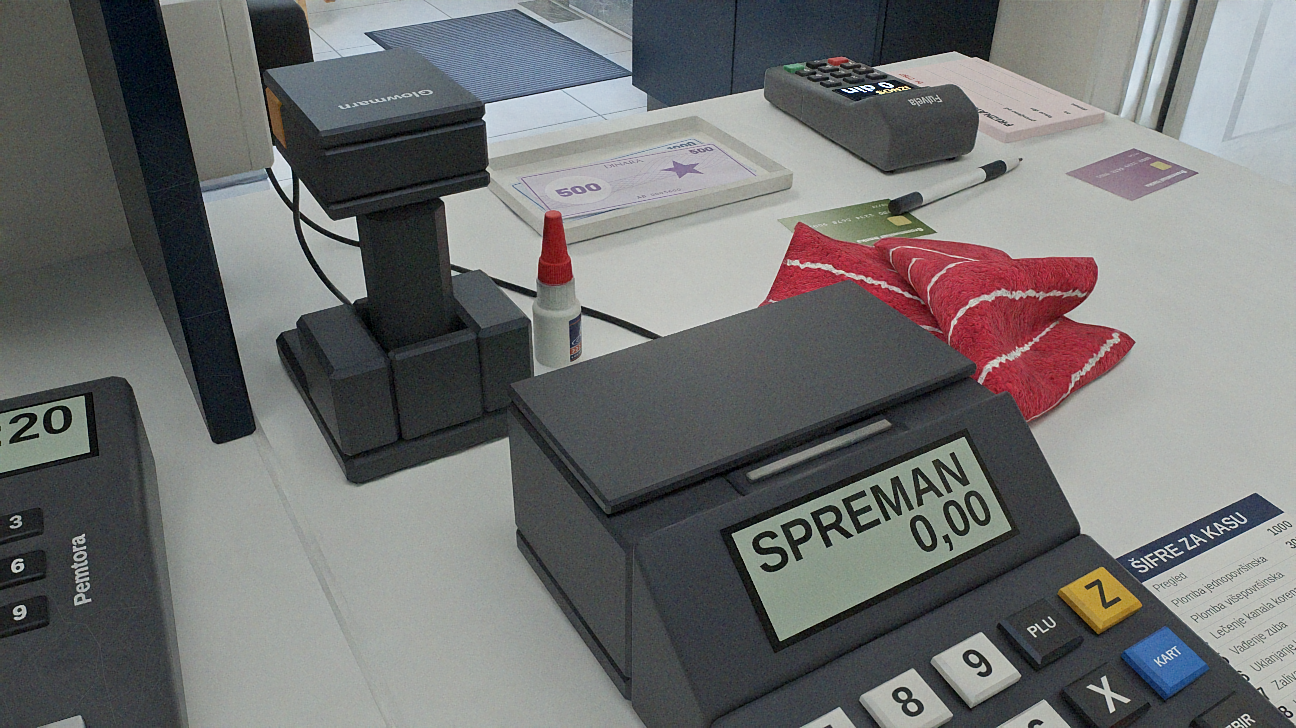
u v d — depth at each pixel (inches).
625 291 23.79
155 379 20.75
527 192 27.65
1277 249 25.96
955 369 15.50
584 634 14.99
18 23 21.96
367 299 18.74
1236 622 15.73
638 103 116.00
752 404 14.72
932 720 11.94
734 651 12.44
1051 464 18.88
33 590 13.94
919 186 28.68
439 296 17.62
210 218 26.63
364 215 16.73
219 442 19.02
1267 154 85.14
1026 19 81.12
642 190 27.71
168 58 15.50
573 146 29.67
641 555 12.55
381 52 18.12
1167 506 17.96
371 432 17.71
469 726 14.15
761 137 31.41
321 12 144.45
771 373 15.36
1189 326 22.86
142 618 13.80
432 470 18.56
